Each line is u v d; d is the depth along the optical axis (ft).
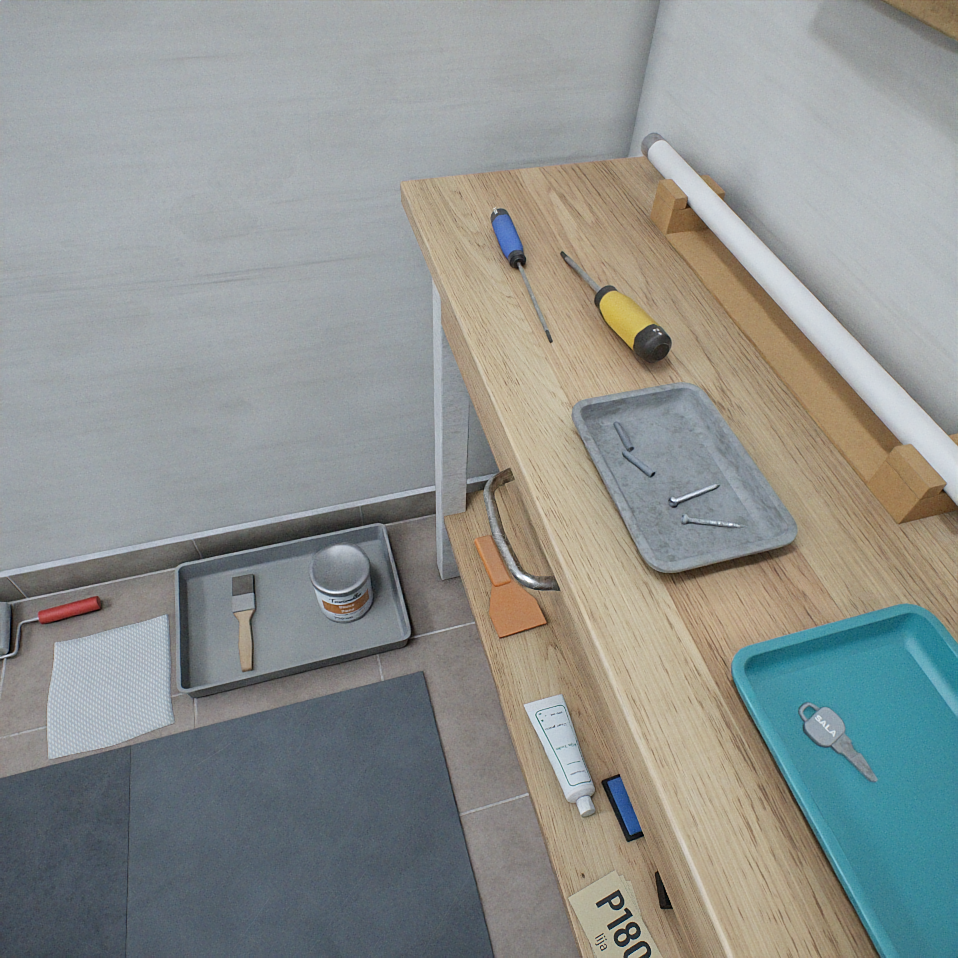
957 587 1.609
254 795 3.688
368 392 3.917
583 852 2.943
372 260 3.291
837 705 1.403
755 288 2.307
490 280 2.297
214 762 3.785
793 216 2.288
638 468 1.783
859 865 1.219
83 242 2.852
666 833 1.296
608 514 1.702
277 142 2.771
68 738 3.846
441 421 3.422
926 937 1.154
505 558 1.964
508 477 2.146
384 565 4.627
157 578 4.510
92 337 3.184
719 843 1.244
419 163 3.000
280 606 4.403
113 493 3.950
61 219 2.761
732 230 2.228
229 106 2.625
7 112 2.442
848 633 1.451
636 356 2.083
